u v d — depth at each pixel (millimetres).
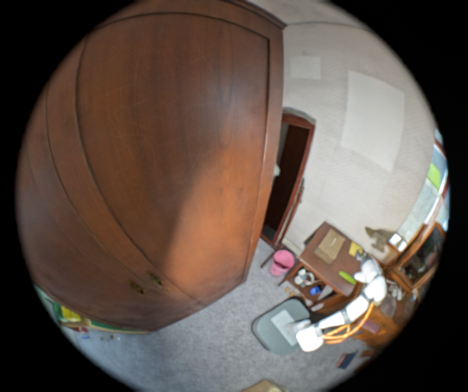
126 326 393
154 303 461
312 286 1010
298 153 888
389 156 436
